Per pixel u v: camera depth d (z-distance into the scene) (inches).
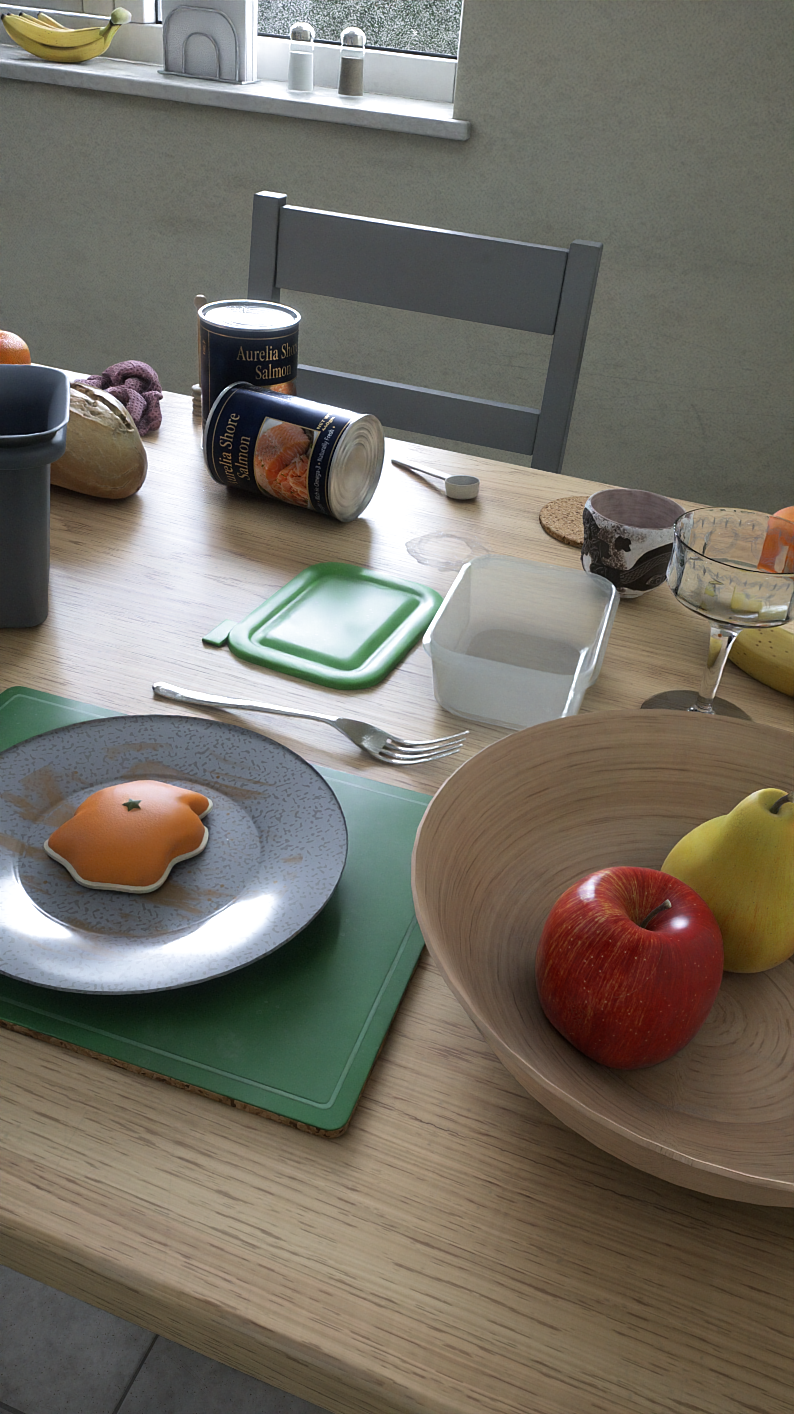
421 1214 16.37
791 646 28.62
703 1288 15.78
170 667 27.93
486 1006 18.23
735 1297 15.71
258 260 53.99
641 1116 17.37
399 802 23.84
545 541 35.73
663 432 64.84
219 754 23.86
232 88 63.90
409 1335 14.93
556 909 18.23
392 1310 15.18
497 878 20.76
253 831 22.29
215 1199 16.31
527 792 21.61
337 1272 15.56
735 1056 18.88
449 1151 17.27
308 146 63.75
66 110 67.65
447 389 68.07
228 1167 16.75
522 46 57.52
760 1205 16.92
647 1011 17.16
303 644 28.93
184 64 66.92
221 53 65.69
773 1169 16.51
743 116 55.68
